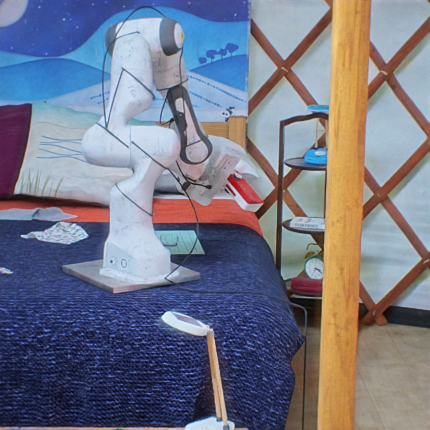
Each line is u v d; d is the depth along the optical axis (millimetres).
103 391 2884
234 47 4738
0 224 3752
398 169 4732
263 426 2928
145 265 3033
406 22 4663
